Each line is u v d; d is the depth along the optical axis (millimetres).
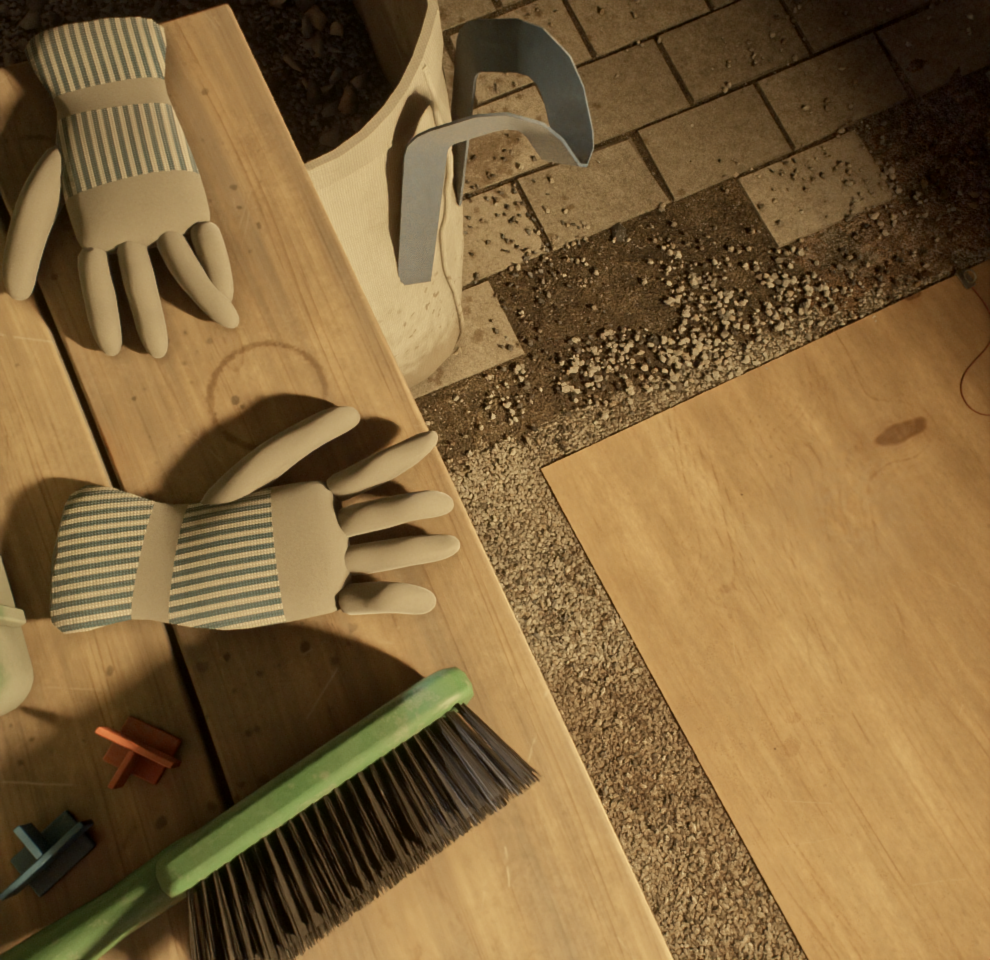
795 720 1337
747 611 1378
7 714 546
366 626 566
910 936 1269
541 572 1387
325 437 583
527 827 538
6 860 526
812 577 1396
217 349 614
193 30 680
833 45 1673
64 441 593
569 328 1509
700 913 1268
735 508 1422
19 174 643
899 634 1377
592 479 1427
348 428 591
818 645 1368
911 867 1291
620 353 1491
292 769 494
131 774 539
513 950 521
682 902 1269
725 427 1459
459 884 529
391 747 498
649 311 1523
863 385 1486
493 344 1494
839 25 1678
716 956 1255
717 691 1344
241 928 479
